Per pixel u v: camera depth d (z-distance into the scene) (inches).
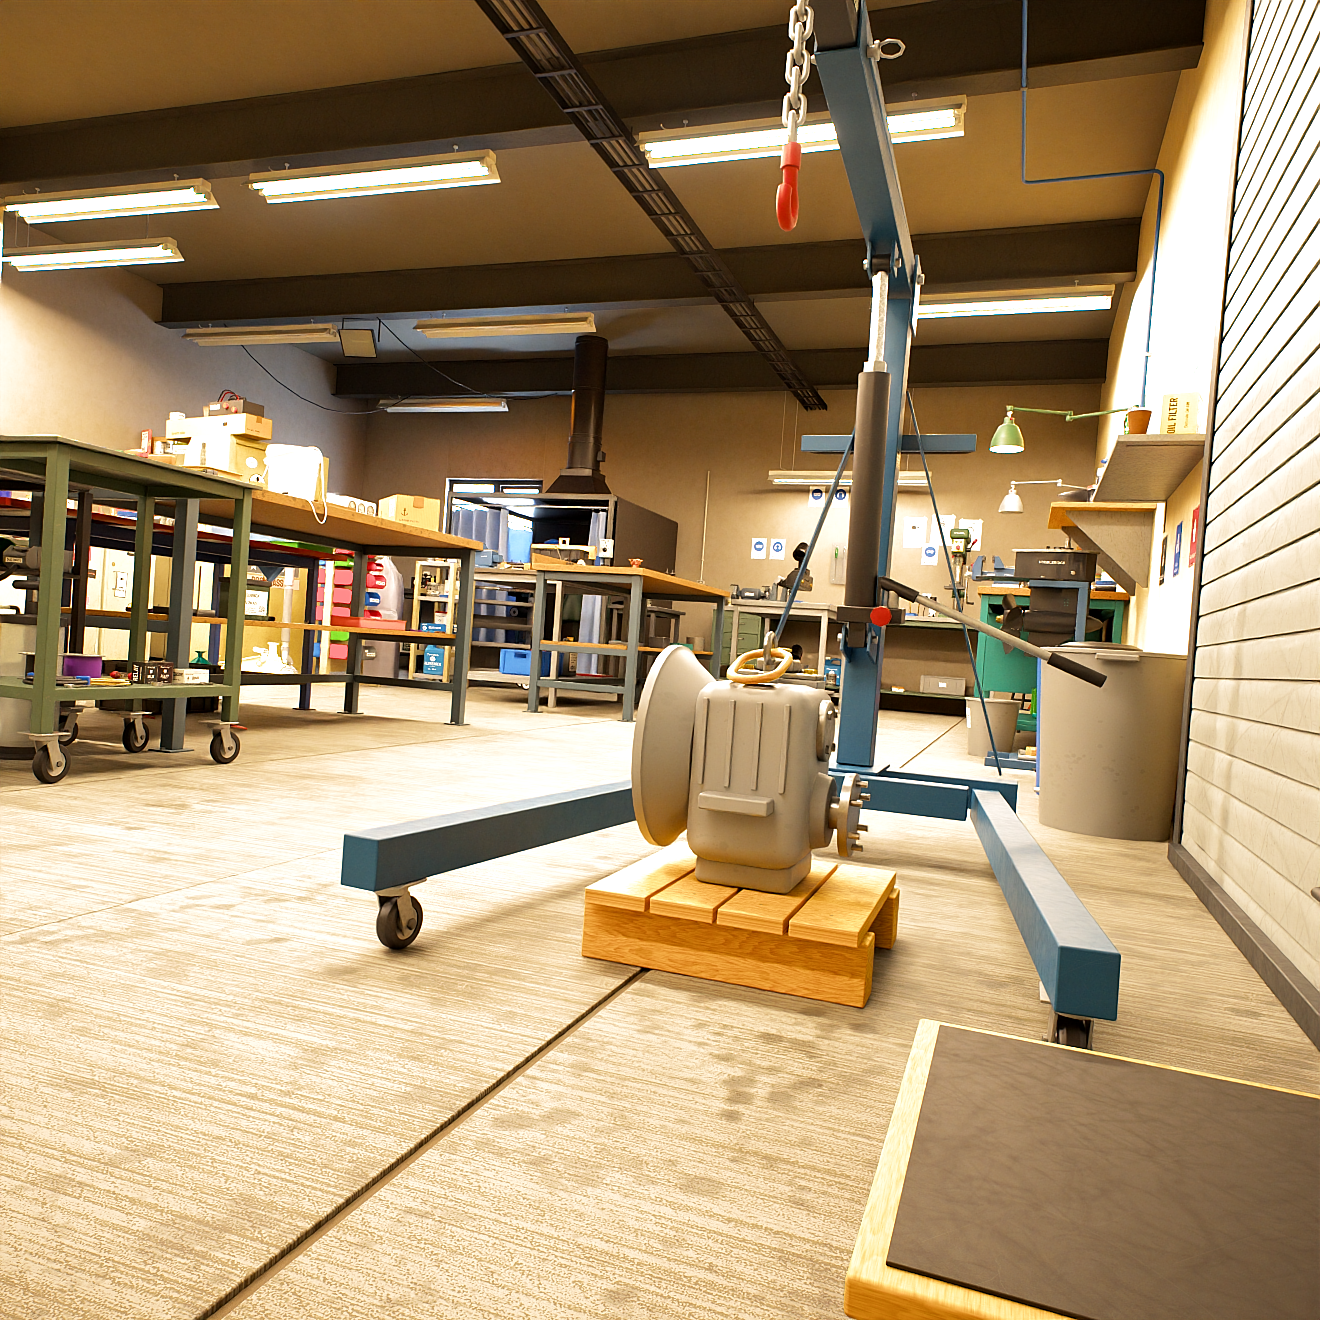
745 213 272.65
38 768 100.05
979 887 83.43
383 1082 40.02
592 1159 35.21
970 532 392.65
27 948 52.94
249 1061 41.14
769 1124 38.74
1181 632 136.96
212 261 340.24
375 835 53.95
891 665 402.12
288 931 58.53
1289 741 65.15
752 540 421.64
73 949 53.20
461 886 71.51
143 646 127.81
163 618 131.35
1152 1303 22.70
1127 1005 56.14
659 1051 44.89
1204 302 140.82
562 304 314.04
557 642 241.85
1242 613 82.09
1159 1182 28.10
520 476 458.33
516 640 417.66
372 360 449.53
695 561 429.99
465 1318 26.74
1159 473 142.23
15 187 258.63
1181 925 75.65
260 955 54.07
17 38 216.75
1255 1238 25.71
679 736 58.64
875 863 90.16
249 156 235.85
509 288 323.62
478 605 382.98
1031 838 68.31
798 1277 29.47
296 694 248.64
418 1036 44.72
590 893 56.32
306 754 137.14
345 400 470.50
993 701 206.53
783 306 342.36
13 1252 28.38
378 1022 46.00
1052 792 118.88
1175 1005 56.81
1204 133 156.73
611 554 360.85
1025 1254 24.14
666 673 59.91
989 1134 30.11
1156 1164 29.12
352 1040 43.83
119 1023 44.12
